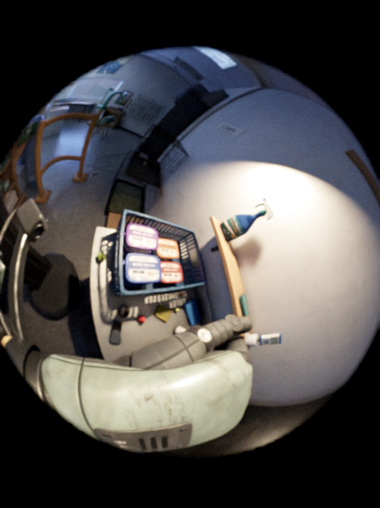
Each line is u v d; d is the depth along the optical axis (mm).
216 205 655
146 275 355
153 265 389
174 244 604
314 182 209
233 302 380
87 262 882
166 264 518
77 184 887
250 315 436
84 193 977
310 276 258
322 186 178
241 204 531
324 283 198
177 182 1022
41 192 372
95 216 1074
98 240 376
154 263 395
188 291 649
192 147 919
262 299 410
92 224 1025
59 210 675
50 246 558
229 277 409
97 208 1114
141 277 339
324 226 209
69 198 791
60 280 476
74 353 377
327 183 149
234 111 464
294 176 289
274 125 255
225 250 456
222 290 575
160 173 1342
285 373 176
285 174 325
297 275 306
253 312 428
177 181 1025
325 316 155
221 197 630
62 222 707
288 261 345
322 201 199
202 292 642
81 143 845
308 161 195
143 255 372
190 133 1009
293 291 308
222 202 623
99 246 373
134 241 365
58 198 654
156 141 1304
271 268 402
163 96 1084
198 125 899
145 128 2349
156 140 1284
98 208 1126
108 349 240
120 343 285
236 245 545
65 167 676
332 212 164
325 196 179
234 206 563
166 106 1563
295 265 318
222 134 613
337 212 140
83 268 828
